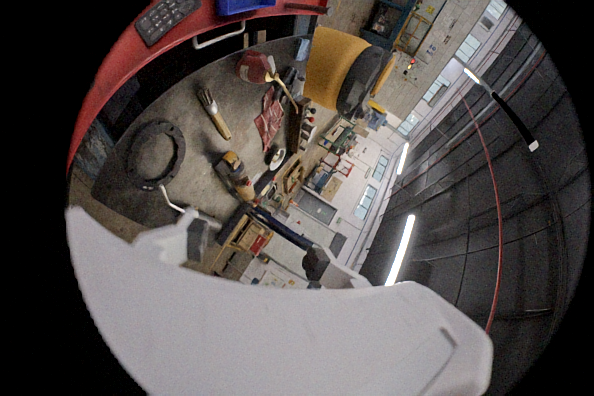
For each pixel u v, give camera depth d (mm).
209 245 710
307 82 1320
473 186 3000
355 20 1831
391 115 8267
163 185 287
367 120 9188
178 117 247
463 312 1452
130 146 141
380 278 4999
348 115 1564
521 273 941
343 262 6963
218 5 96
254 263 6026
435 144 6299
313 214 7650
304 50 476
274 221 1054
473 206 2759
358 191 8565
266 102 552
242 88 393
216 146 451
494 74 2469
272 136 780
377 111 8086
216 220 625
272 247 6413
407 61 2725
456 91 4739
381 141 10182
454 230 3092
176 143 275
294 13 277
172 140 266
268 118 631
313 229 7173
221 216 717
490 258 1720
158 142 223
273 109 632
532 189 1179
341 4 1208
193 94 248
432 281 2852
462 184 3496
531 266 794
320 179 7506
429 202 4834
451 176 4173
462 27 1201
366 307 52
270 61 280
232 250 3568
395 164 9422
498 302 1110
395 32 1972
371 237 7746
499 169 2215
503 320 818
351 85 1181
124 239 580
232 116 439
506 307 909
